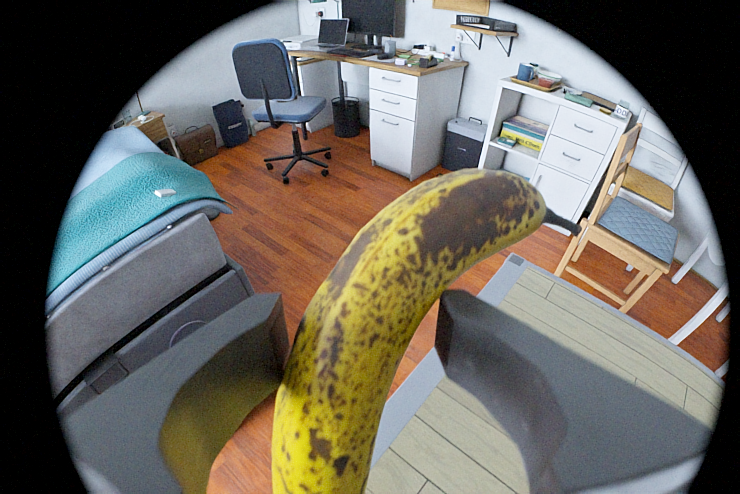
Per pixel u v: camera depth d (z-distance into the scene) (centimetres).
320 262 168.1
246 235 181.5
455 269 10.4
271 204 201.6
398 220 9.8
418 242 9.6
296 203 202.4
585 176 159.5
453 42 184.9
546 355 7.2
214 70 215.6
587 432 5.1
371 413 9.4
